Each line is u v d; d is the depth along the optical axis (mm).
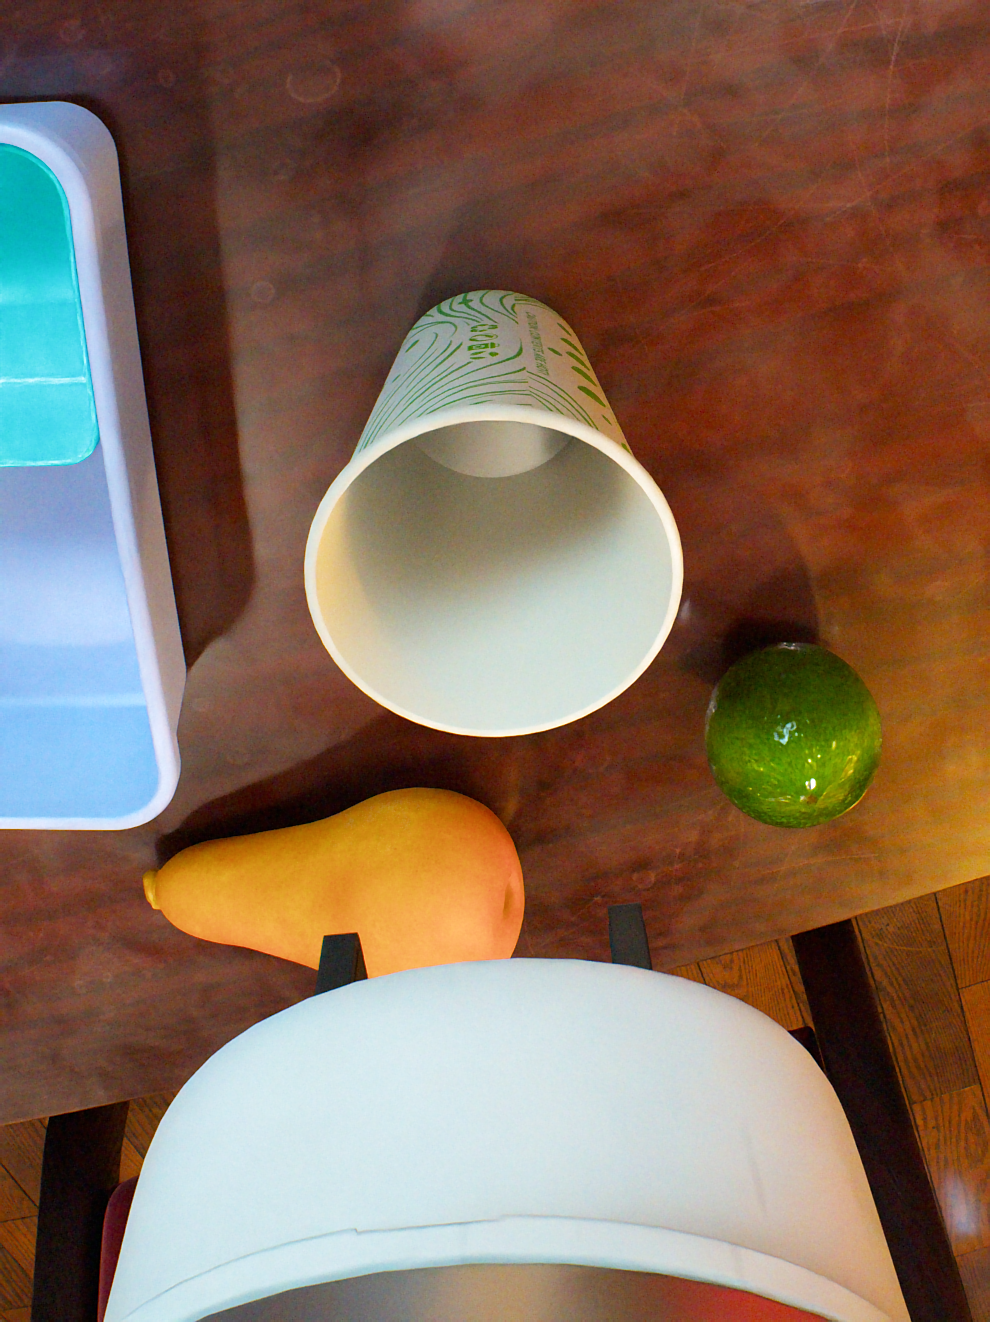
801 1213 123
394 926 419
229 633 443
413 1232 97
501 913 439
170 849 474
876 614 469
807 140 402
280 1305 92
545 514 405
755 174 404
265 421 416
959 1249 1638
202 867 450
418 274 404
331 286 402
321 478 425
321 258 398
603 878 500
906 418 441
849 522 454
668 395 428
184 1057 515
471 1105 126
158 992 500
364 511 365
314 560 313
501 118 389
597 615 360
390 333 410
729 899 512
